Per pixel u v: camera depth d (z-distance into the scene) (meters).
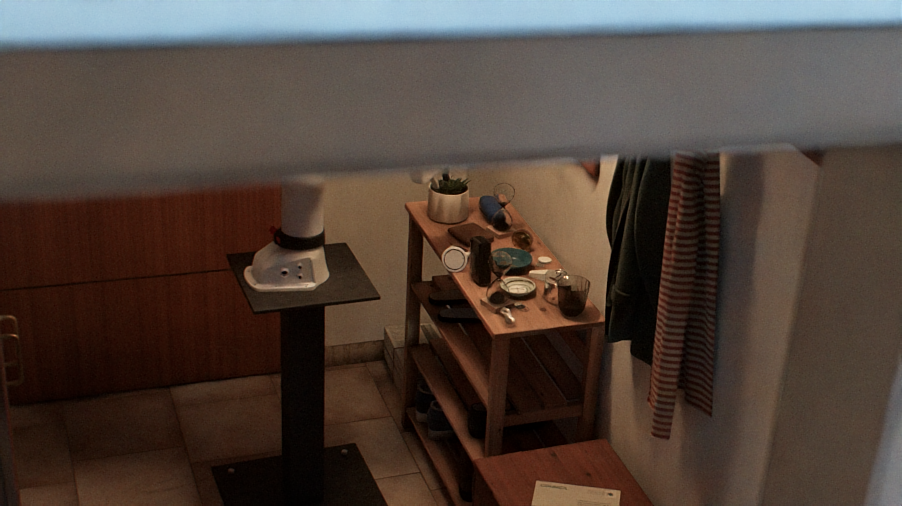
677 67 0.750
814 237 1.014
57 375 4.424
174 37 0.637
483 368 3.907
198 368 4.623
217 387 4.648
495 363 3.633
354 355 4.864
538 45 0.709
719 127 0.781
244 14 0.646
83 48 0.616
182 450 4.317
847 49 0.793
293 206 3.653
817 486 1.048
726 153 3.049
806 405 1.050
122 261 4.336
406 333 4.401
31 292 4.260
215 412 4.518
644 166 3.221
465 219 4.147
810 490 1.058
